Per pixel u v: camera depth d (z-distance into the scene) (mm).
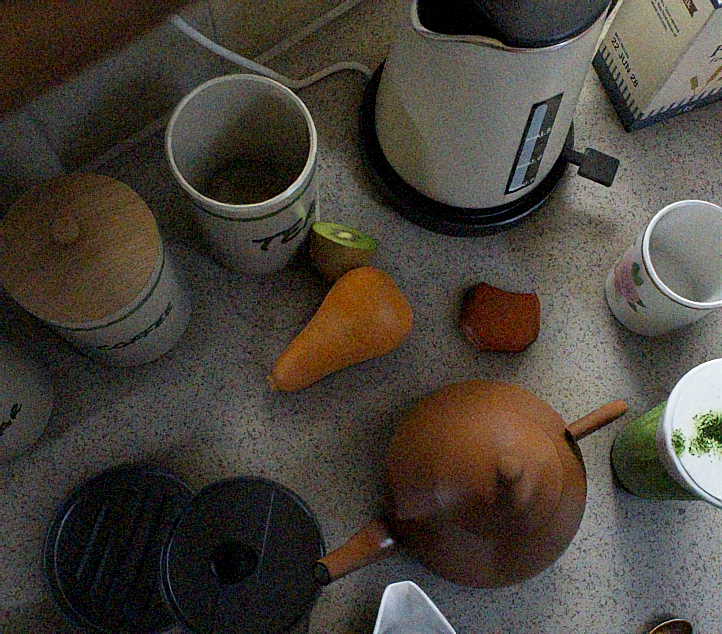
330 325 575
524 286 649
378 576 585
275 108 563
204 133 576
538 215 665
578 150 682
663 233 625
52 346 607
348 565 487
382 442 609
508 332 619
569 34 455
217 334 619
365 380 620
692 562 606
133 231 494
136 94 609
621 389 634
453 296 642
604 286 654
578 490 524
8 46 68
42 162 601
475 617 584
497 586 522
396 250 648
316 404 612
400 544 538
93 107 588
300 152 600
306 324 627
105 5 71
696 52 581
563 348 638
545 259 656
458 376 626
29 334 608
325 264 596
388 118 591
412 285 641
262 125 593
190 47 605
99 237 483
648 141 689
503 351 632
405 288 640
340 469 602
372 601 581
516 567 509
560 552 525
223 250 593
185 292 592
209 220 541
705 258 625
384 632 522
